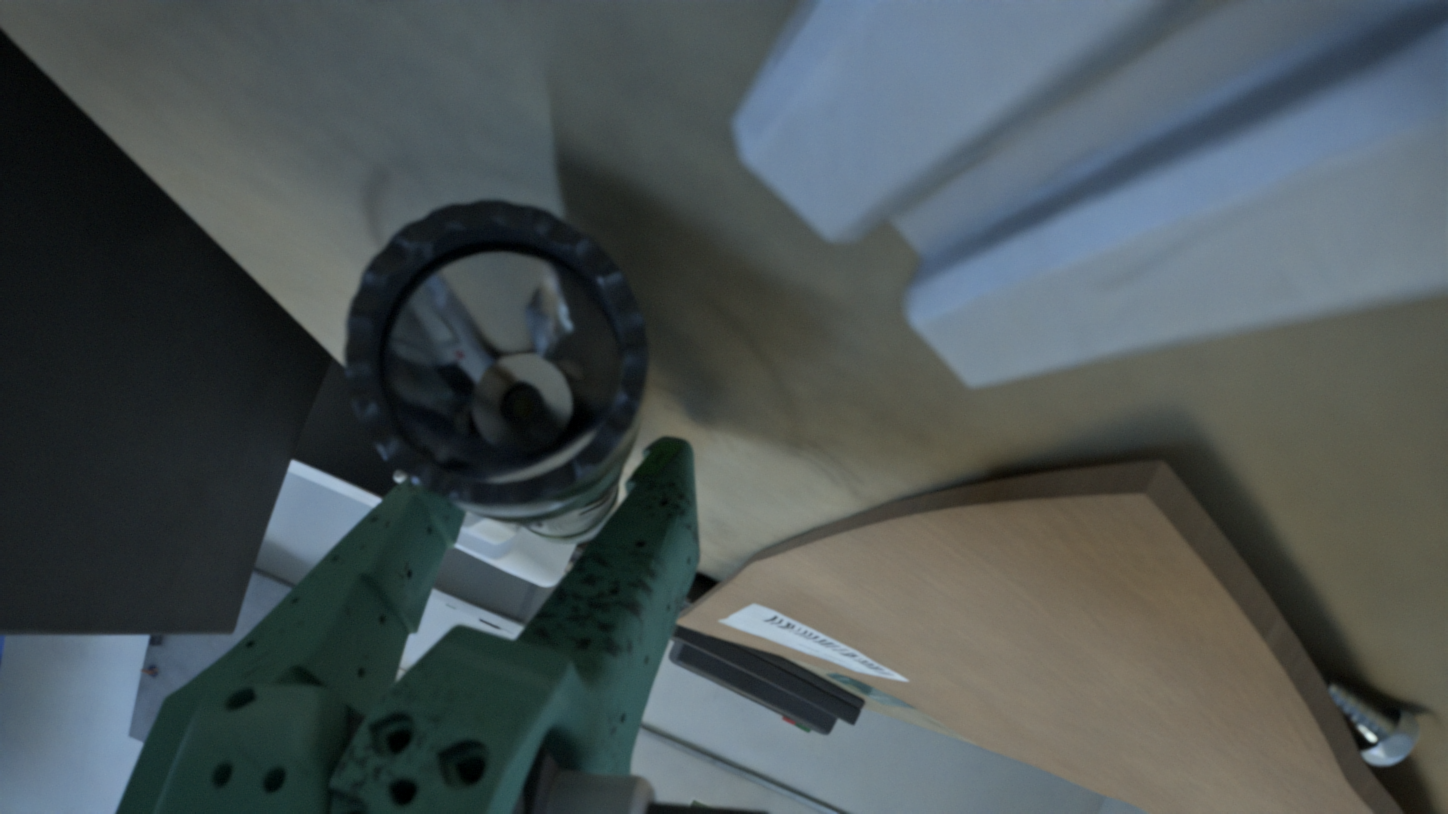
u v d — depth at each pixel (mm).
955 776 1575
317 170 60
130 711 1083
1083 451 60
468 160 51
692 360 80
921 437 75
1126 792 235
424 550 97
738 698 1395
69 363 146
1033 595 96
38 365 137
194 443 214
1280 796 117
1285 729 76
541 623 77
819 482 108
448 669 61
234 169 64
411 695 58
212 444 224
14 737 1028
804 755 1469
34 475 151
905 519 94
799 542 144
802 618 219
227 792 54
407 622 96
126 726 1089
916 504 91
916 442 77
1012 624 119
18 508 151
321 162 58
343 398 369
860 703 534
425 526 96
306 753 57
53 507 163
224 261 181
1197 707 97
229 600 288
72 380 149
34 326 130
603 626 77
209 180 69
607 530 85
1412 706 65
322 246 81
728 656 494
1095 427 55
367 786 54
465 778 59
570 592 80
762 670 504
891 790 1545
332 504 1078
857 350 62
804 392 77
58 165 115
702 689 1372
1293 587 60
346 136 52
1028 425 61
